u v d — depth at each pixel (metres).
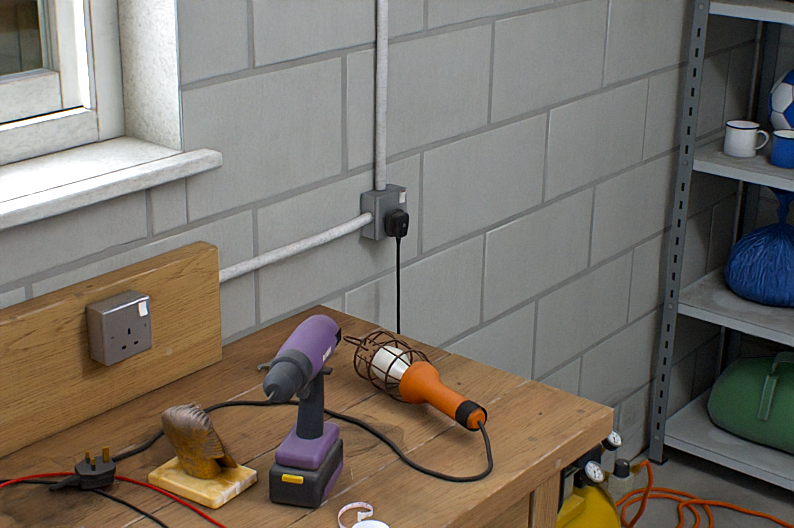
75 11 1.930
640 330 3.403
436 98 2.433
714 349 3.847
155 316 1.928
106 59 1.971
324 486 1.663
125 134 2.037
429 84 2.405
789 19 2.960
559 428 1.873
